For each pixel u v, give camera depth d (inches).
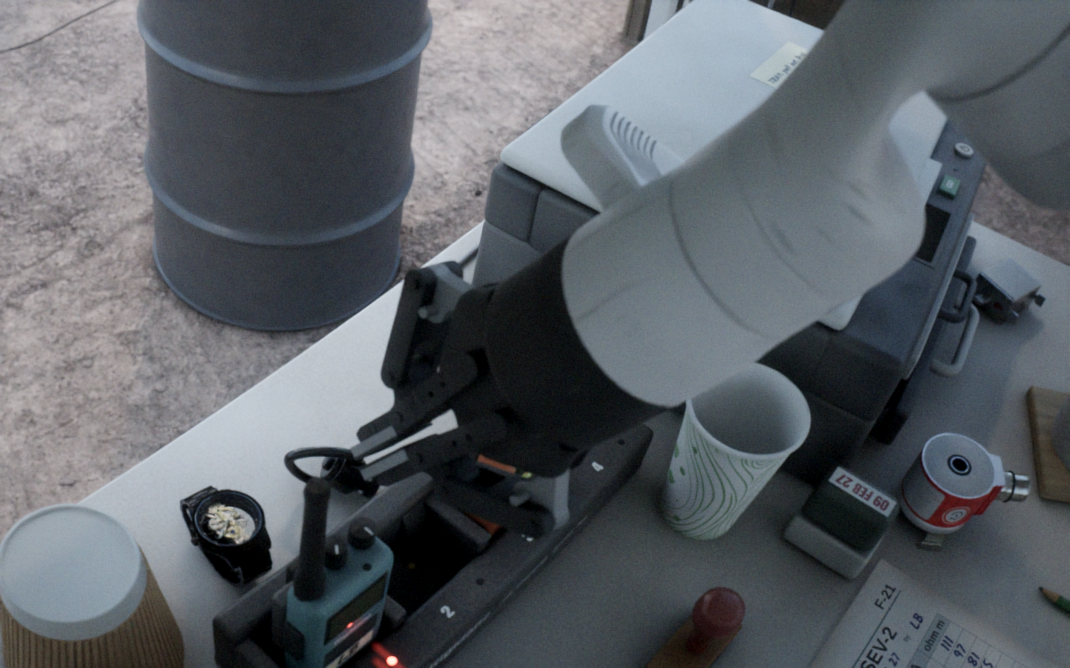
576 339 12.59
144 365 63.12
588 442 13.41
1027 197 9.59
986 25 8.58
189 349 64.73
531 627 20.47
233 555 20.15
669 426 26.03
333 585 16.45
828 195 10.20
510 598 20.73
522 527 14.30
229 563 20.09
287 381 27.26
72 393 60.39
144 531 22.44
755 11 36.17
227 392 61.64
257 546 20.40
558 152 27.78
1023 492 21.04
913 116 30.06
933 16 8.89
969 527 22.05
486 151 86.74
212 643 19.83
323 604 16.11
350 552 17.12
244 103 58.19
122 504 23.10
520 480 15.36
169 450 24.78
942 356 27.99
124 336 65.28
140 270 71.19
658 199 12.35
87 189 78.96
